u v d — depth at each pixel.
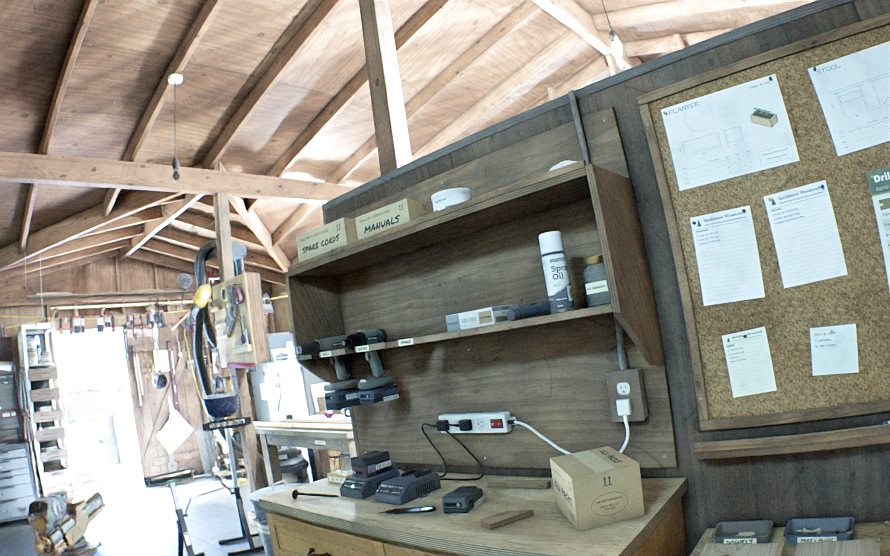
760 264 1.089
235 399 3.684
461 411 1.663
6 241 3.837
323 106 4.020
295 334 1.861
